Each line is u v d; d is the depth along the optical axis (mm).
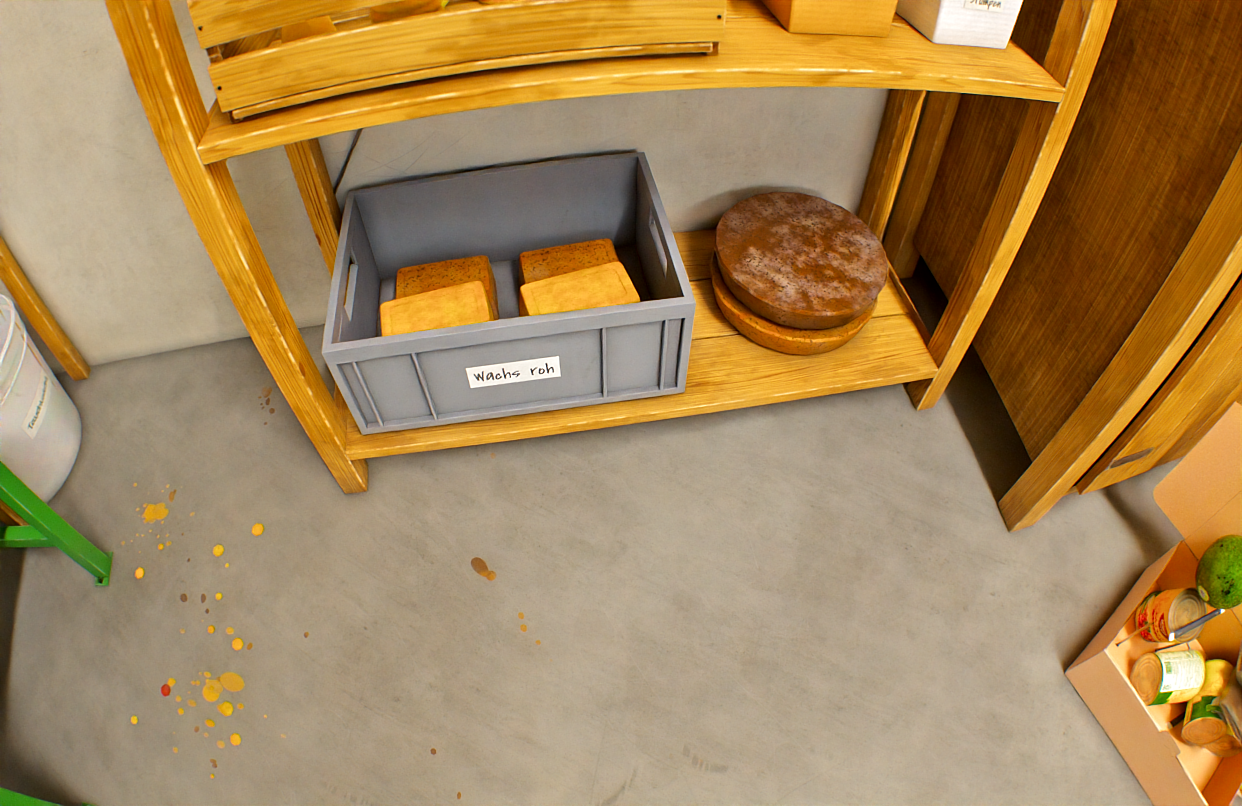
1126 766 606
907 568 819
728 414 969
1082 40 486
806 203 954
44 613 741
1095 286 643
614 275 821
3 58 560
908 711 703
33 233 786
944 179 930
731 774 674
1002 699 697
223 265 557
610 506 885
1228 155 404
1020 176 642
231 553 831
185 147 456
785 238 909
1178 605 636
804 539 851
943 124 877
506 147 888
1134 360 573
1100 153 590
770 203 952
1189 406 610
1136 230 558
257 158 815
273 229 913
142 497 876
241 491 890
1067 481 732
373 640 770
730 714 718
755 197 957
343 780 659
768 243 902
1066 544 820
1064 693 688
